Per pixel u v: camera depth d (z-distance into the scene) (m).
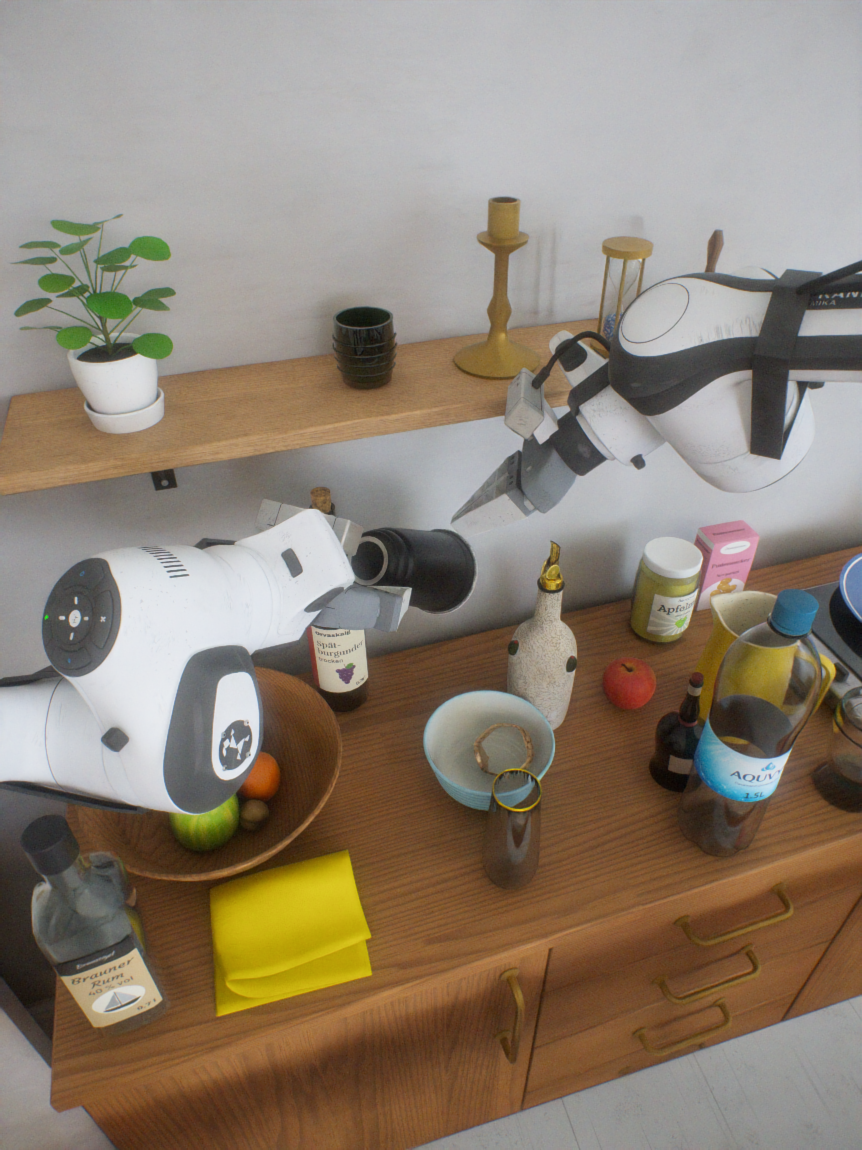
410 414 0.733
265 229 0.748
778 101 0.828
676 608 1.067
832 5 0.786
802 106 0.839
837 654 1.039
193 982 0.755
